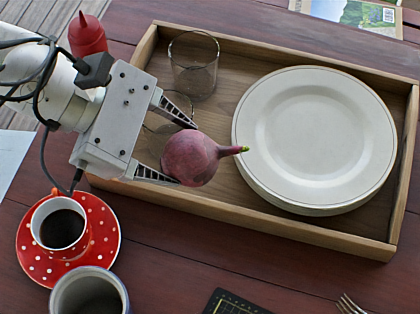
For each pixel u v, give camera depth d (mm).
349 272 862
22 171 944
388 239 854
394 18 1477
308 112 943
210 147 753
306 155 906
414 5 1809
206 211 885
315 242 872
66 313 773
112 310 826
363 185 868
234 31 1080
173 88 1008
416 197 919
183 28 1025
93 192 926
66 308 771
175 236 891
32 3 2121
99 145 685
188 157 737
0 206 914
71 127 691
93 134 685
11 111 1890
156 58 1039
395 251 830
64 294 749
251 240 887
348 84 954
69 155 957
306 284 854
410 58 1052
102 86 643
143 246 883
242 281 857
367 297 843
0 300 840
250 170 879
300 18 1096
